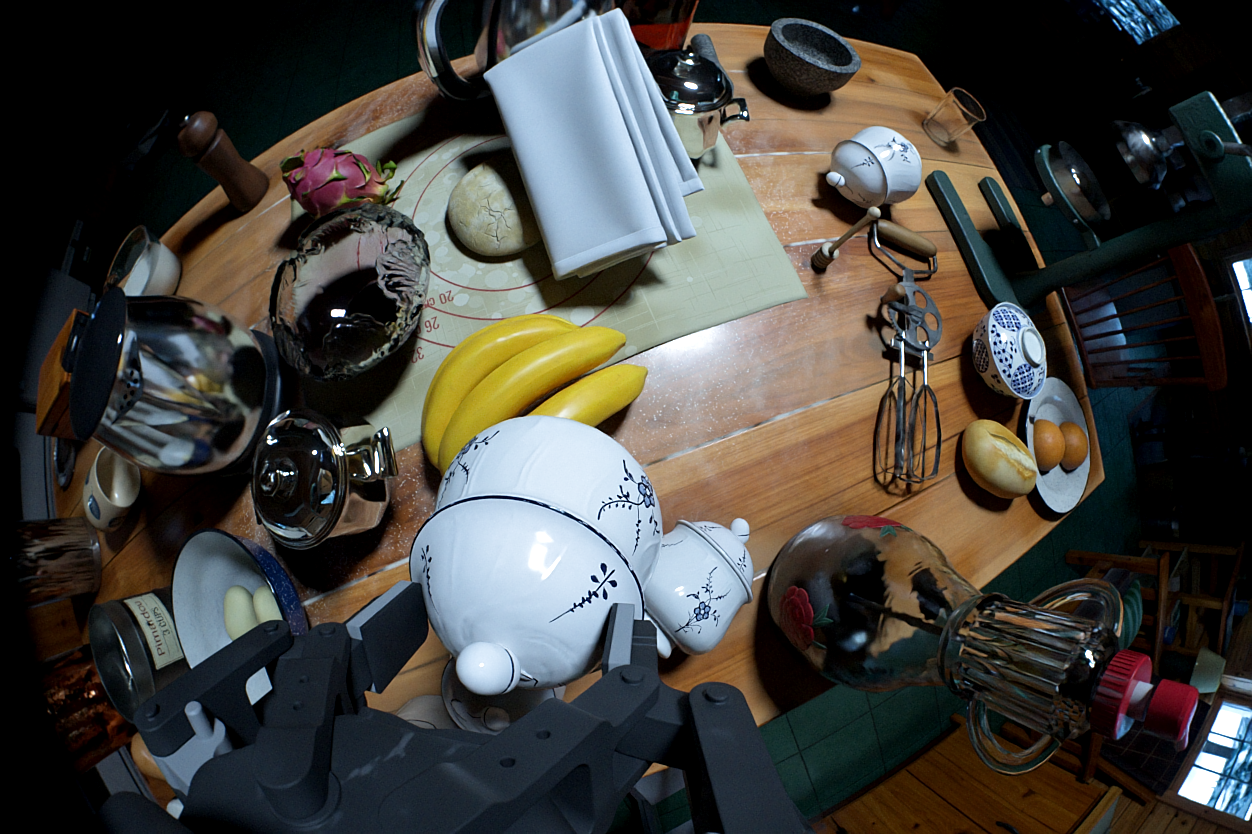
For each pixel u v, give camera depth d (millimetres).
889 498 445
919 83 495
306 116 903
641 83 256
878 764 1494
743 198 408
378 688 96
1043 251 1819
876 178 370
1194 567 1491
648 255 383
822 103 440
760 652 409
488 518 123
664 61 266
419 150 322
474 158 339
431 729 67
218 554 247
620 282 377
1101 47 1269
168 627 198
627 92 263
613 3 233
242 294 273
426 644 335
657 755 89
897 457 402
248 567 278
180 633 195
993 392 490
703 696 89
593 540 132
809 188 429
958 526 470
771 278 414
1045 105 2112
